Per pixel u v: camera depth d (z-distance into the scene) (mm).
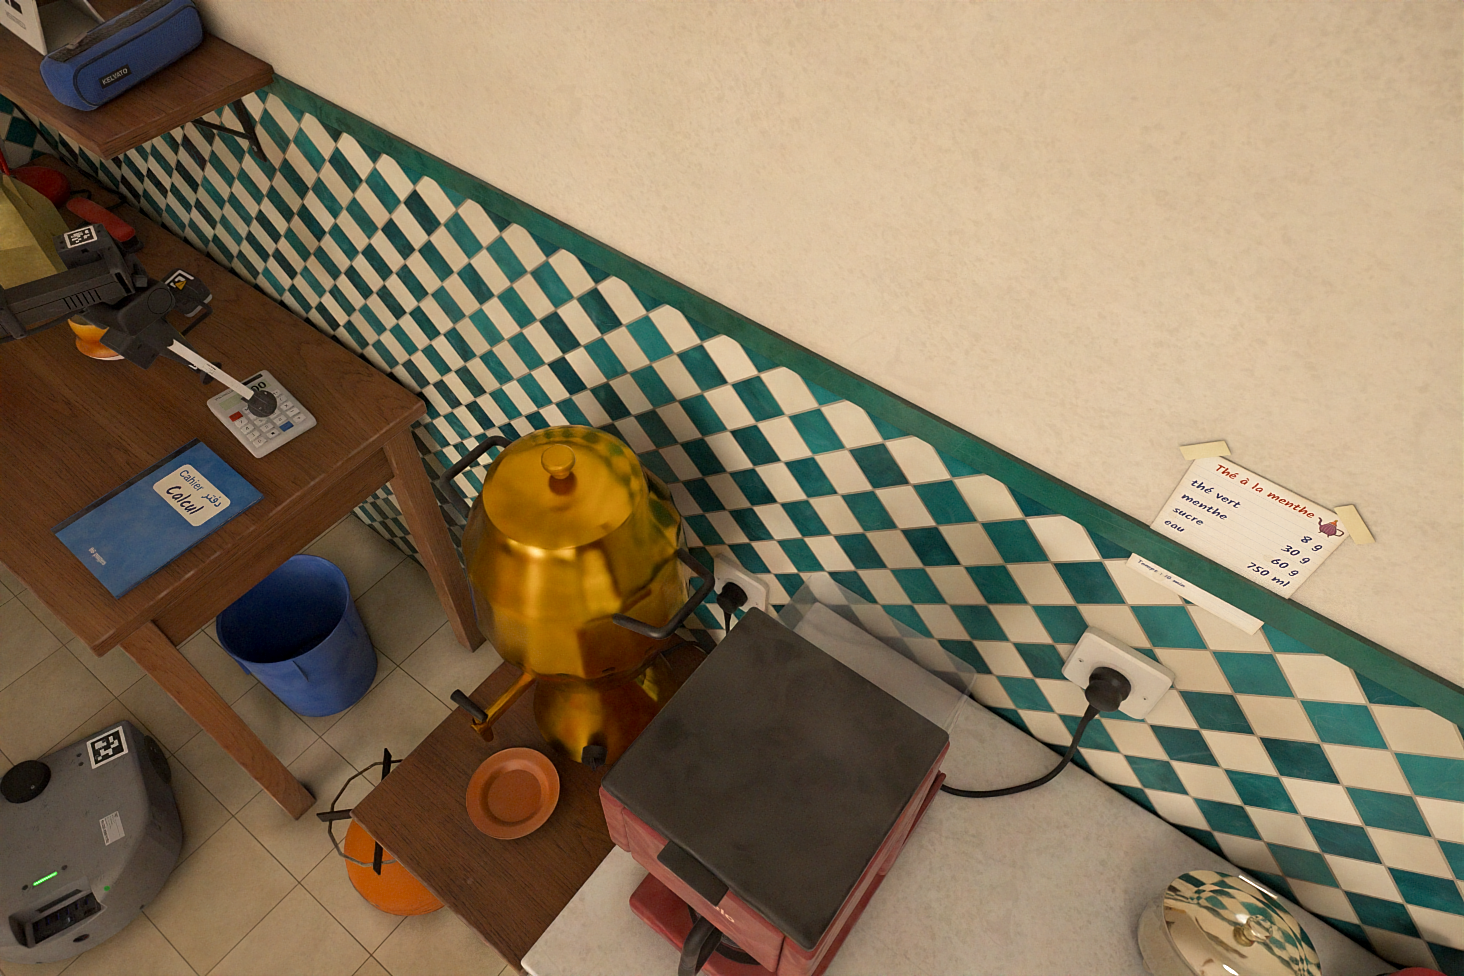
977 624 948
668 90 748
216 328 1555
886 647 1072
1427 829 746
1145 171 554
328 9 969
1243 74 490
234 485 1342
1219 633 751
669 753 649
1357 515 608
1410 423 551
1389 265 505
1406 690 666
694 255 856
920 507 885
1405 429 555
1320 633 681
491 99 896
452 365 1340
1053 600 852
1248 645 740
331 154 1164
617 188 864
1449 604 610
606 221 905
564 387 1173
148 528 1293
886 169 666
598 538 892
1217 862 929
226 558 1294
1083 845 937
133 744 1713
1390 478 580
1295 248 529
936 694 1036
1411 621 635
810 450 936
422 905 1591
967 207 645
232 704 1931
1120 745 928
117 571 1248
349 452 1393
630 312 978
